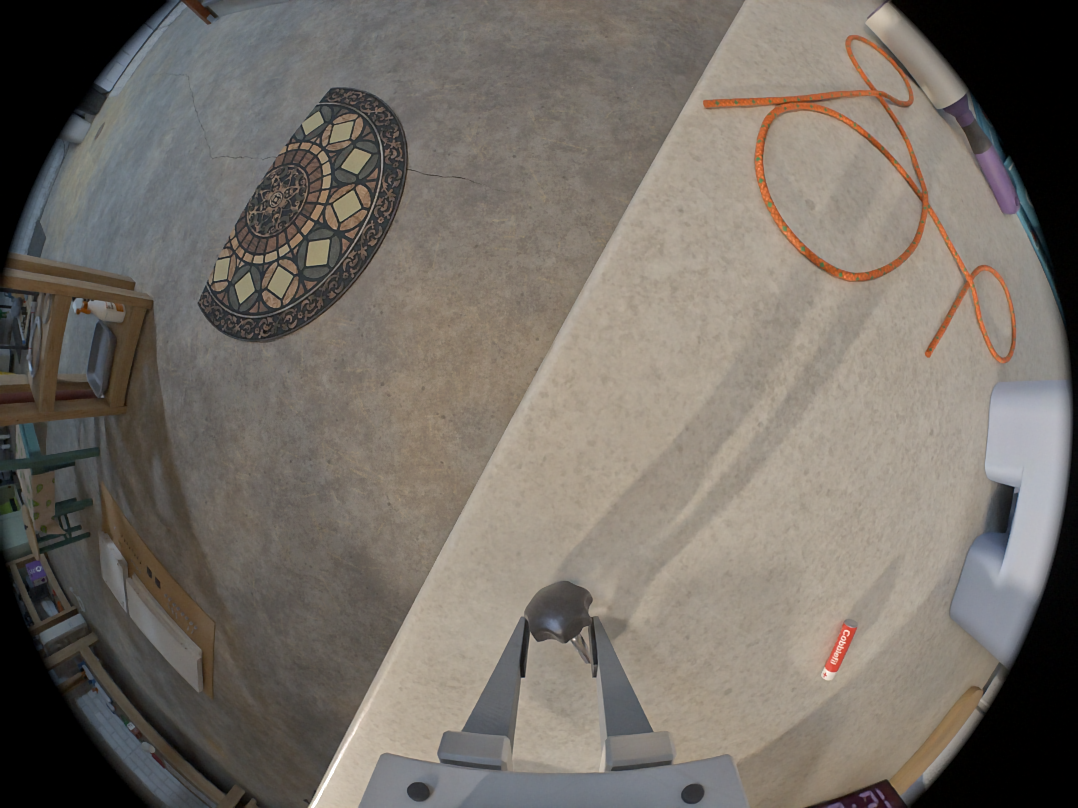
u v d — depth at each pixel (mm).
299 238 911
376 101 869
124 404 1009
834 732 163
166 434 1001
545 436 163
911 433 149
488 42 840
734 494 159
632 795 63
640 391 160
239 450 973
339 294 913
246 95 901
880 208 141
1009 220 119
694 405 158
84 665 980
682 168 151
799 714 164
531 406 163
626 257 156
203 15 783
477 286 895
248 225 923
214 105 912
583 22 813
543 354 895
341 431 942
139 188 963
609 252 157
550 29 823
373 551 958
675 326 157
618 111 837
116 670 1248
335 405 938
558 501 165
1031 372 129
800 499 157
